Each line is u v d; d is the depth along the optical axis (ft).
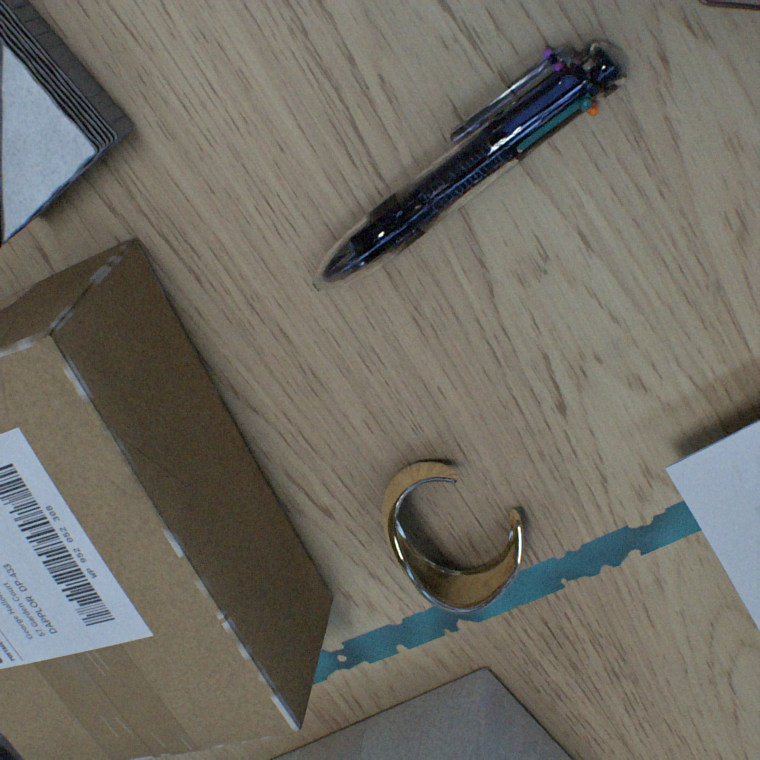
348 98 1.178
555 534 1.443
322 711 1.676
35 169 1.123
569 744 1.652
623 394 1.323
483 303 1.285
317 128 1.200
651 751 1.642
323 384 1.369
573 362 1.310
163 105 1.205
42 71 1.092
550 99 1.095
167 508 1.159
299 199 1.246
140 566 1.180
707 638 1.507
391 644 1.580
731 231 1.198
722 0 1.066
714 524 1.288
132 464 1.120
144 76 1.189
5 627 1.265
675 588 1.467
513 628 1.537
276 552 1.391
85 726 1.343
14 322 1.136
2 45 1.053
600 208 1.206
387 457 1.412
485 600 1.381
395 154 1.205
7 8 1.097
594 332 1.286
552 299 1.271
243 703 1.274
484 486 1.417
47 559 1.194
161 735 1.329
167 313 1.310
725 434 1.333
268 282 1.306
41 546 1.185
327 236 1.266
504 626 1.537
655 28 1.093
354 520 1.471
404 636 1.568
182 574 1.178
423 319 1.305
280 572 1.383
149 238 1.294
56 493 1.143
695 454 1.240
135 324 1.216
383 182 1.224
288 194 1.245
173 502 1.174
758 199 1.174
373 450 1.410
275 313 1.326
